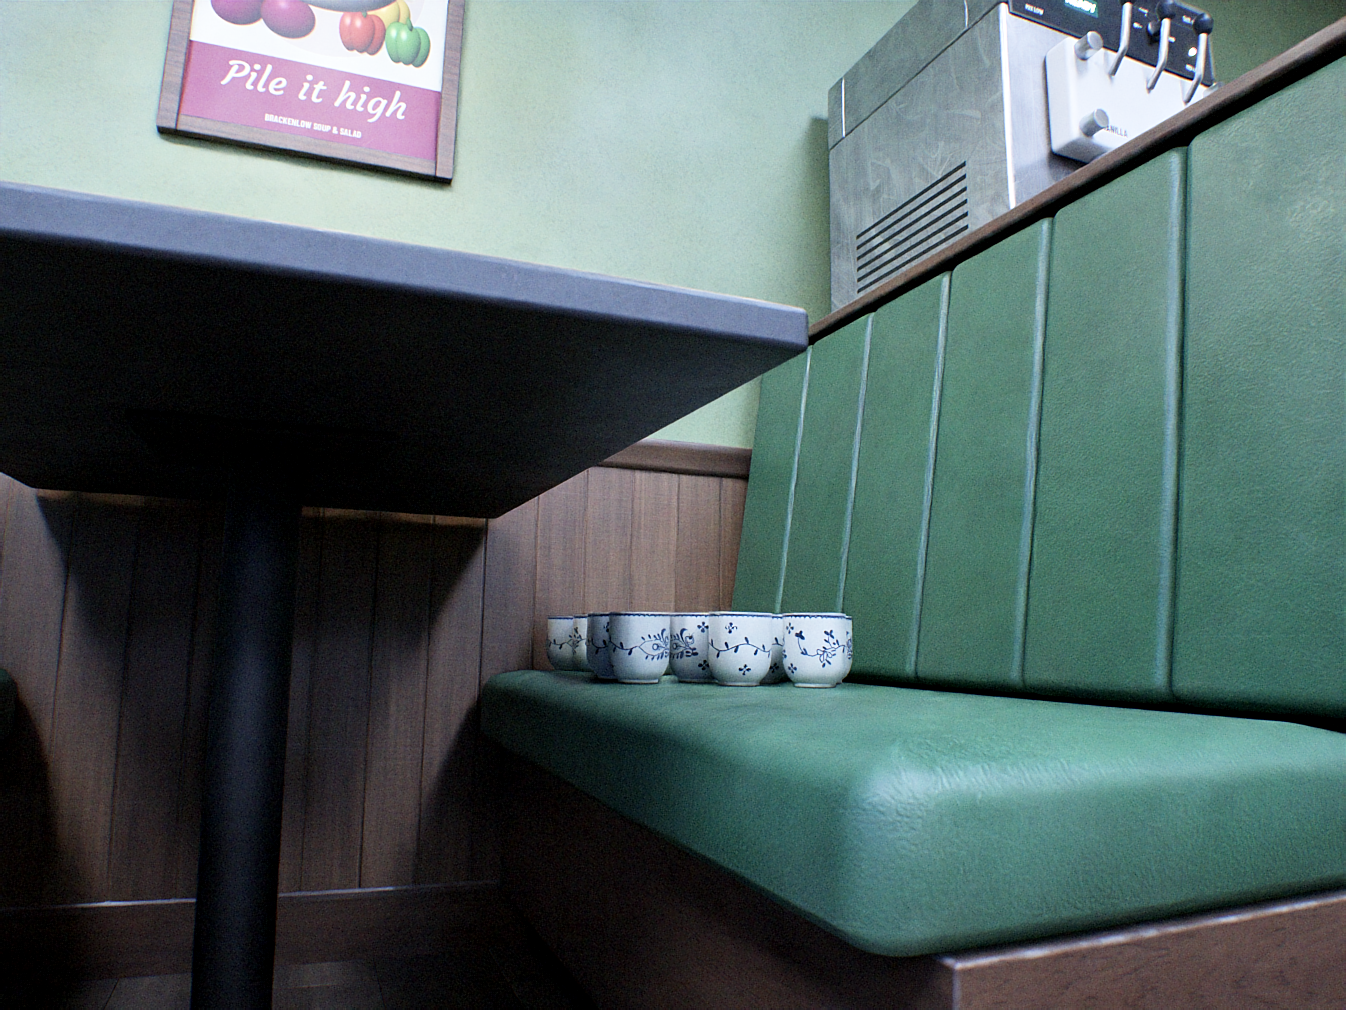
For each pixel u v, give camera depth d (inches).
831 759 21.61
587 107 69.50
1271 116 33.00
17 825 50.16
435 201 64.12
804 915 21.90
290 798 55.70
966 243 49.33
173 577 54.85
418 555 60.47
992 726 25.23
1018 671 39.76
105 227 18.33
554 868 47.64
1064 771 21.49
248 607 35.68
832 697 35.75
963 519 45.02
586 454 38.87
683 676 45.23
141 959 51.47
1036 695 44.68
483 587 61.89
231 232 19.25
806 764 22.34
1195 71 62.26
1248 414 31.63
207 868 34.33
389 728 58.40
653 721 32.06
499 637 61.77
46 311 21.96
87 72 56.60
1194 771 22.91
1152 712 30.84
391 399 30.17
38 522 52.49
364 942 56.07
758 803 23.60
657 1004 33.72
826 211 76.57
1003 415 43.84
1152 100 57.02
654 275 69.79
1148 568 34.28
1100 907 20.89
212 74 59.31
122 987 49.69
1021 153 54.95
